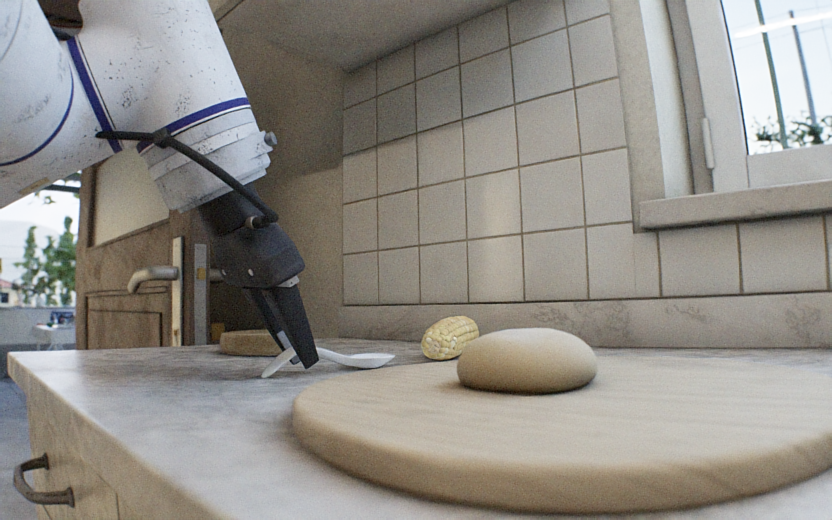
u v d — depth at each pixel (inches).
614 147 25.72
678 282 23.21
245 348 24.13
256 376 17.42
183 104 13.82
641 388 9.73
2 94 8.50
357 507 5.88
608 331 25.03
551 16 28.33
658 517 5.03
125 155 47.79
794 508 4.64
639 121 25.05
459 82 32.94
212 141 14.35
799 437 5.35
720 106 27.73
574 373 9.76
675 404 7.98
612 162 25.76
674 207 22.68
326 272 41.79
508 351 10.07
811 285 18.99
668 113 26.44
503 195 30.37
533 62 29.15
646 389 9.58
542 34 28.78
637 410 7.80
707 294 22.22
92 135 13.27
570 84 27.49
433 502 6.02
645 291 24.34
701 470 5.07
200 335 33.64
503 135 30.49
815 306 18.42
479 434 6.94
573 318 26.39
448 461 5.97
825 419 5.88
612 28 25.97
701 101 29.28
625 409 7.95
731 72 27.22
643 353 21.42
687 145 29.55
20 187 12.92
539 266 28.55
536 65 29.01
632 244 24.91
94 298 52.09
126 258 43.42
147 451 7.86
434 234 33.86
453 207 32.89
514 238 29.73
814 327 18.40
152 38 13.19
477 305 30.63
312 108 44.34
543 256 28.41
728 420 6.57
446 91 33.64
